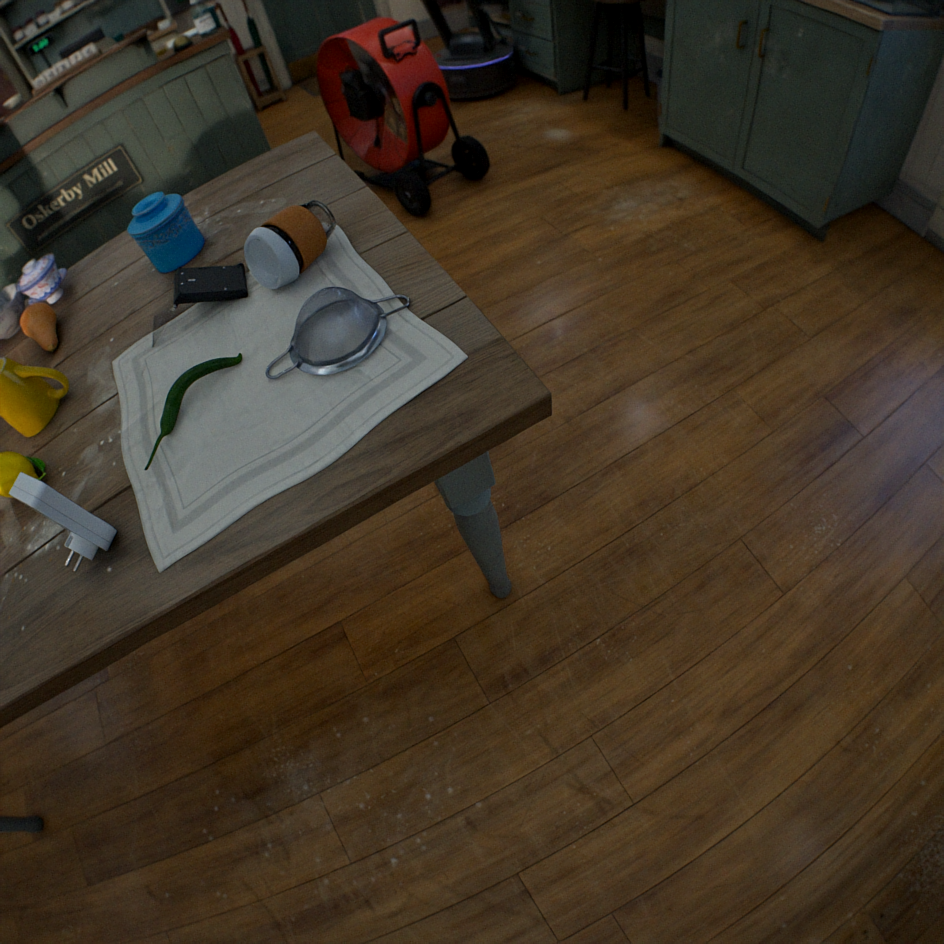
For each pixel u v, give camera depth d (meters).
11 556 0.515
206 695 1.187
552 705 1.083
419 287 0.620
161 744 1.128
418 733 1.090
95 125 1.473
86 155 1.536
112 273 0.803
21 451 0.608
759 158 1.680
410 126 1.771
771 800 0.896
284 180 0.843
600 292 1.682
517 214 1.971
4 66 1.877
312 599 1.286
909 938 0.654
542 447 1.414
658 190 1.955
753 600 1.123
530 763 1.026
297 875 0.946
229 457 0.531
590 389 1.487
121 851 0.983
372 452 0.507
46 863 0.958
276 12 2.892
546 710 1.079
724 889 0.821
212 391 0.587
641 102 2.425
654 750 0.999
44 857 0.967
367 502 0.492
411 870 0.936
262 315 0.643
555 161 2.160
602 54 2.444
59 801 1.055
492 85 2.555
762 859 0.837
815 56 1.199
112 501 0.529
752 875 0.824
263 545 0.472
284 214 0.613
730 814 0.900
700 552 1.203
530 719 1.074
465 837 0.962
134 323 0.699
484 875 0.915
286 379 0.575
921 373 1.349
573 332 1.606
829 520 1.182
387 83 1.628
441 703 1.118
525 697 1.100
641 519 1.270
